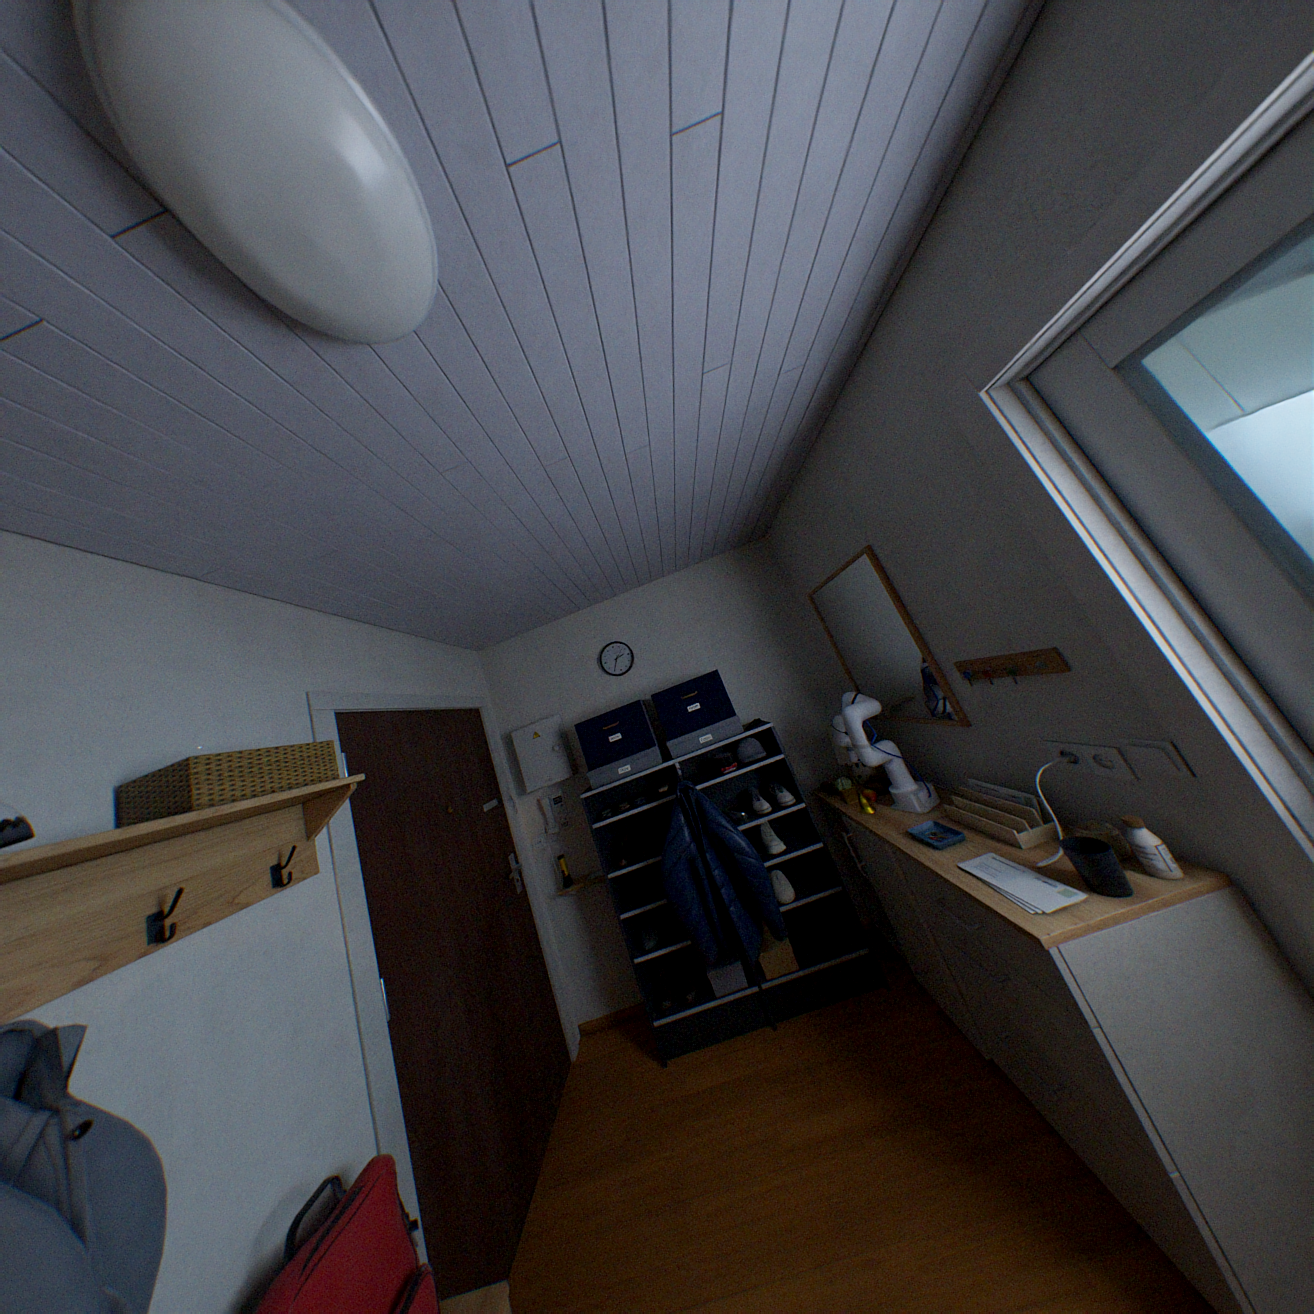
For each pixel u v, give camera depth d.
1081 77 0.511
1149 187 0.483
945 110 0.585
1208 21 0.415
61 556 0.723
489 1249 1.012
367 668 1.363
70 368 0.503
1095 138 0.518
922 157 0.634
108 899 0.616
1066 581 0.744
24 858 0.465
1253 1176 0.595
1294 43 0.372
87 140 0.362
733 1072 1.356
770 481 1.544
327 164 0.381
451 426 0.788
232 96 0.332
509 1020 1.391
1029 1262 0.763
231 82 0.328
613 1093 1.449
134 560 0.814
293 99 0.347
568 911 1.909
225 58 0.320
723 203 0.594
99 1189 0.500
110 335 0.488
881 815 1.344
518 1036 1.405
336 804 0.948
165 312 0.487
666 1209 1.056
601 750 1.762
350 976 0.931
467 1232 0.975
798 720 1.953
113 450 0.609
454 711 1.788
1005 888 0.815
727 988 1.507
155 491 0.694
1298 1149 0.594
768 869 1.818
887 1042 1.261
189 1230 0.584
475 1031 1.229
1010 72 0.572
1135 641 0.673
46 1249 0.411
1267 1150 0.598
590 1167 1.231
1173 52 0.441
